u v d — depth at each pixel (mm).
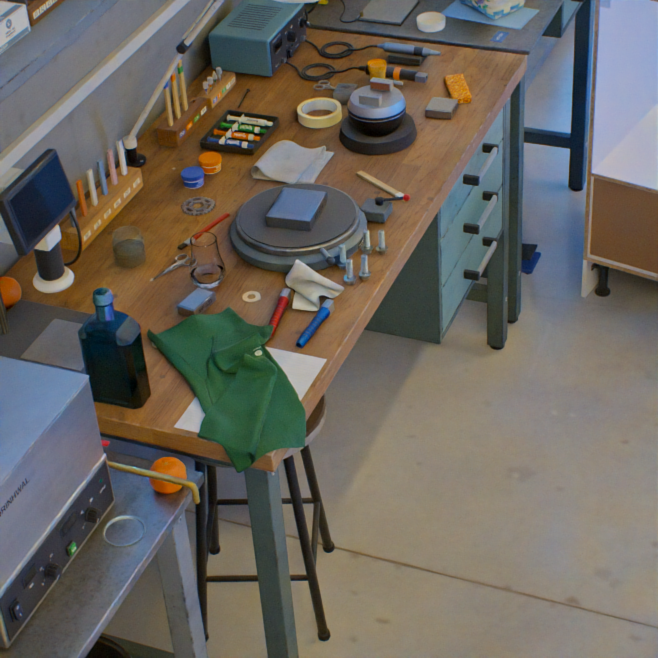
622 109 4011
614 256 4082
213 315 2787
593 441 3716
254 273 2899
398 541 3481
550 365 3967
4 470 2143
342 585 3381
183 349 2715
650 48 4054
